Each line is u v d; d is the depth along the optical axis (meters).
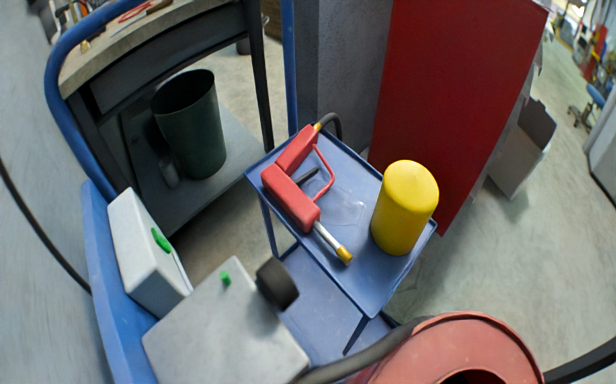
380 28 0.875
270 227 0.645
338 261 0.405
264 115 0.994
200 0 0.539
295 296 0.202
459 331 0.301
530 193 1.308
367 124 1.226
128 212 0.265
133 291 0.218
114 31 0.488
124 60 0.512
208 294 0.218
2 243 0.104
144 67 0.573
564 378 0.337
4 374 0.051
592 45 3.120
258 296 0.220
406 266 0.399
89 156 0.251
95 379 0.184
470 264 1.055
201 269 1.035
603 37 2.558
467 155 0.722
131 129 1.312
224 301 0.216
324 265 0.390
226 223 1.167
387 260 0.405
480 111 0.615
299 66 0.831
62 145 0.355
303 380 0.196
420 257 1.082
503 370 0.261
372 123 1.262
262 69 0.860
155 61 0.591
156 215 0.964
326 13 0.654
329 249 0.416
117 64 0.501
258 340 0.199
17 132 0.172
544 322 0.856
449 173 0.815
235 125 1.278
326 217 0.450
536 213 1.219
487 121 0.611
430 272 1.041
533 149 1.002
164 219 0.955
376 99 1.159
